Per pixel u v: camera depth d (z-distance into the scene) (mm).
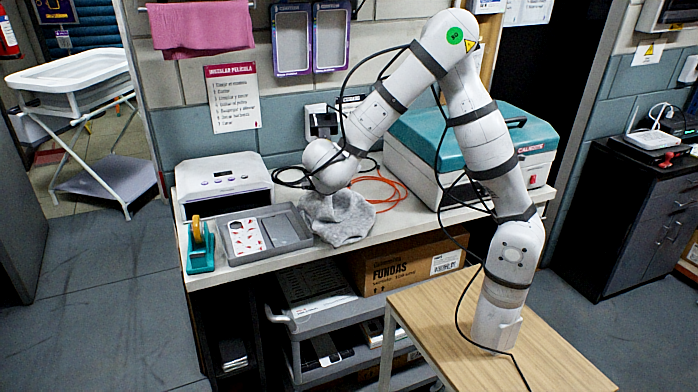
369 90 1465
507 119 1218
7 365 1885
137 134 3973
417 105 1567
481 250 1480
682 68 2054
